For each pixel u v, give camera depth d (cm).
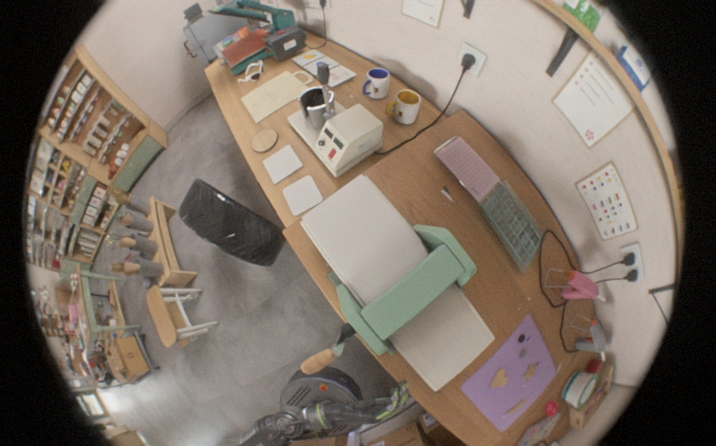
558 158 35.2
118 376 49.7
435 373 31.0
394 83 69.9
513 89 35.8
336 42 82.4
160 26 67.1
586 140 23.5
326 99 46.9
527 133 40.8
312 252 45.8
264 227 89.0
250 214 83.0
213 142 166.8
